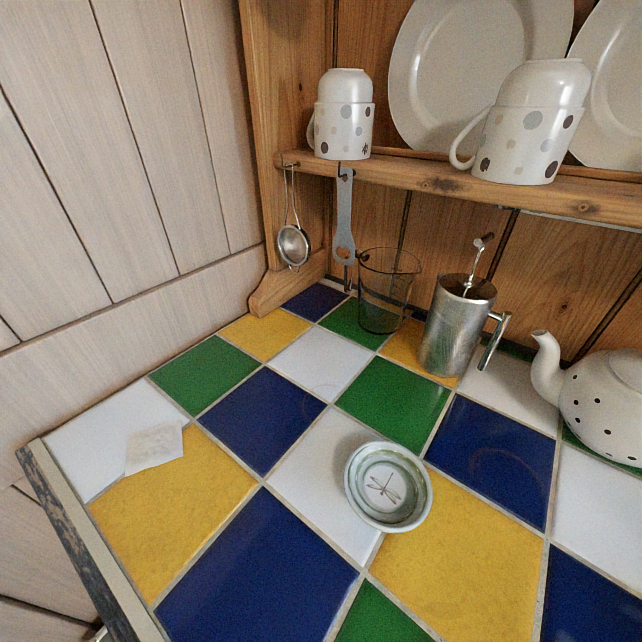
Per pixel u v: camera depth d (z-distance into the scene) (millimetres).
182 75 388
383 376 468
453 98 397
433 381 463
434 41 384
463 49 370
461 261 509
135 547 288
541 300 465
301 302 635
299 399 431
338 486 335
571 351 475
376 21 417
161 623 248
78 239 365
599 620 251
